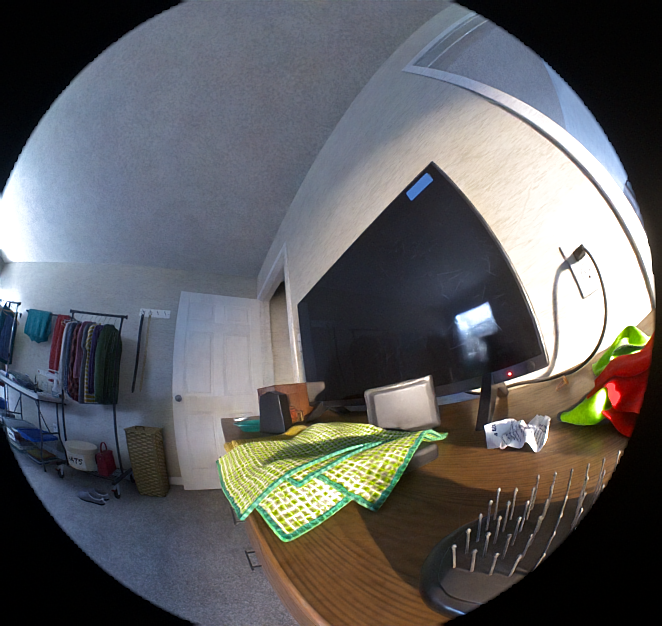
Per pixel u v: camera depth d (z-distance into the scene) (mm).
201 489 1135
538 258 229
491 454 102
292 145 1099
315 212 1141
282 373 2220
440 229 308
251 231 1819
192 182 1171
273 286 2077
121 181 864
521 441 83
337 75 635
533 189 207
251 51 406
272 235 1925
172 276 2002
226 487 140
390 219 421
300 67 569
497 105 190
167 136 754
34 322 596
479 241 242
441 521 56
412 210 364
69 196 606
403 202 384
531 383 200
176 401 1411
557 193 154
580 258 133
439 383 293
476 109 255
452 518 54
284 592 85
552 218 183
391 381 391
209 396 1597
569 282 167
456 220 277
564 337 175
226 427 541
